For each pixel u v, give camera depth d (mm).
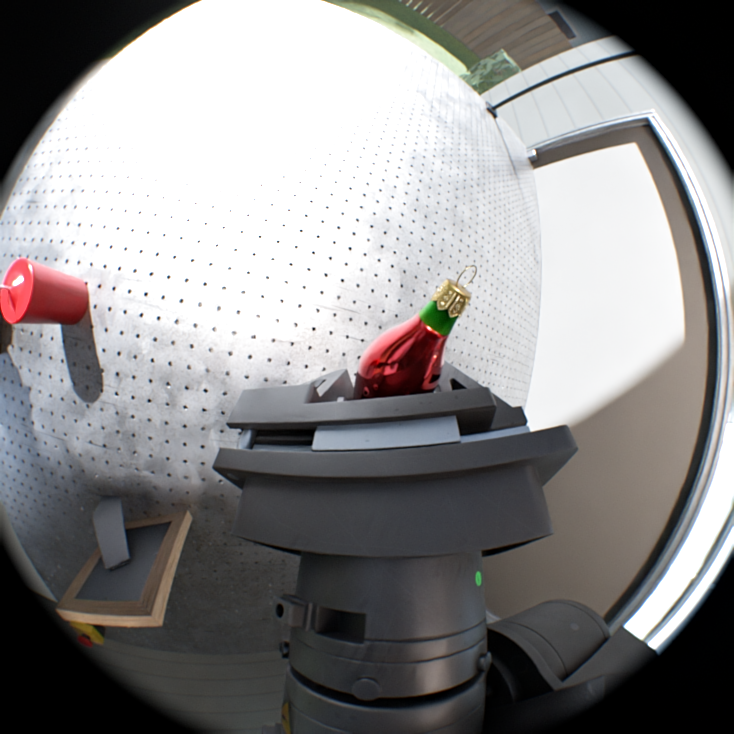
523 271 573
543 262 636
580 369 512
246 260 254
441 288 76
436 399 64
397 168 338
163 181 175
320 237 295
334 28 195
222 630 246
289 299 287
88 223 129
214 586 249
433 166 377
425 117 355
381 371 90
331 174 286
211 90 157
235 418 73
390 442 59
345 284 322
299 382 307
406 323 89
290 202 267
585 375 496
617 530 298
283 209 264
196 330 235
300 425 68
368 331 348
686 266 214
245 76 173
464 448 51
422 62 328
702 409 180
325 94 248
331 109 261
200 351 240
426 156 366
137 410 202
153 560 128
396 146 331
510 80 642
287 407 73
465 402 61
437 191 387
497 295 507
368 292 341
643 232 317
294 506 51
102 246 150
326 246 301
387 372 88
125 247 170
